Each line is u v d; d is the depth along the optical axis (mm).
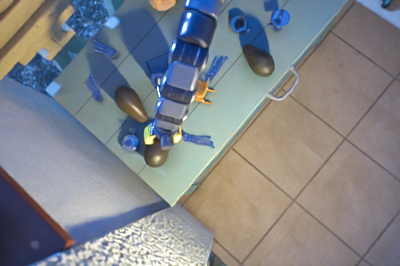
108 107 933
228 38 931
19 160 599
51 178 635
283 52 910
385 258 1294
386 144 1358
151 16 963
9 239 445
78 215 586
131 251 585
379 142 1361
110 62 953
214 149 888
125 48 955
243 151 1407
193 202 1395
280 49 912
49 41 943
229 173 1399
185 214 1274
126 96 859
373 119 1377
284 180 1374
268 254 1336
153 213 930
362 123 1379
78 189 694
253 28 929
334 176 1357
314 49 1448
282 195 1365
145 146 854
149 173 894
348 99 1399
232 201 1380
